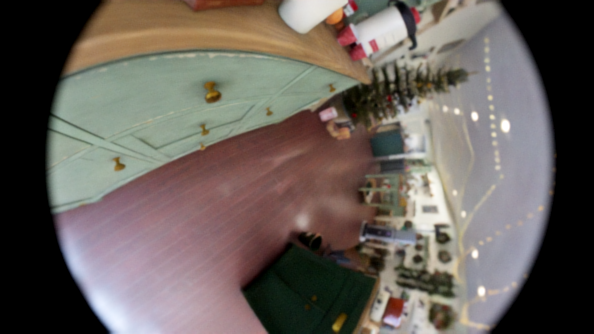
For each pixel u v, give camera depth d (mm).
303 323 415
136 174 339
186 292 449
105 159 118
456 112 1772
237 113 416
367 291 478
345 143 2132
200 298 494
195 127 330
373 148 3405
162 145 292
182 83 129
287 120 1255
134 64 55
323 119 1659
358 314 380
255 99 348
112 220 270
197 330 374
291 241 1136
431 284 1224
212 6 63
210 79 159
